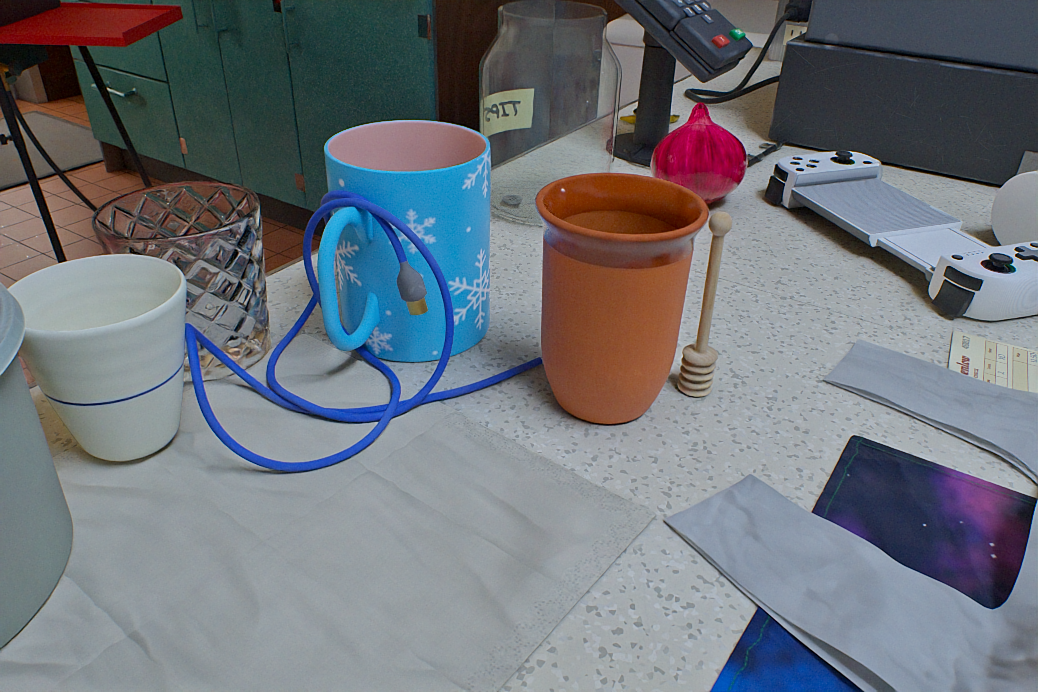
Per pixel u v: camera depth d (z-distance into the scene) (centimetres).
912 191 76.0
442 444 42.3
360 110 229.9
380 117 226.8
